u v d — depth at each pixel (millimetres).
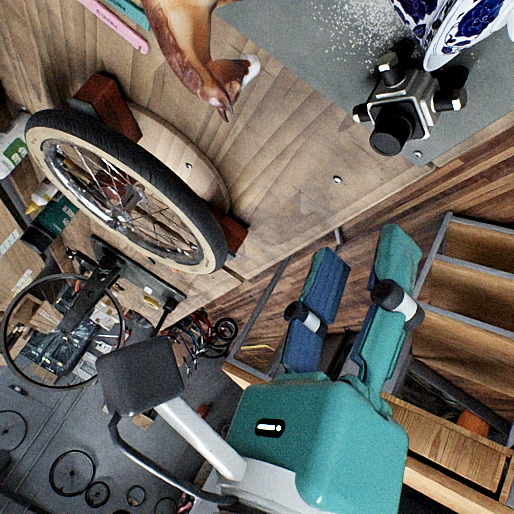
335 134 468
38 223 1004
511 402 3083
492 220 1692
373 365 197
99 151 563
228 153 611
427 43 237
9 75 774
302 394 188
